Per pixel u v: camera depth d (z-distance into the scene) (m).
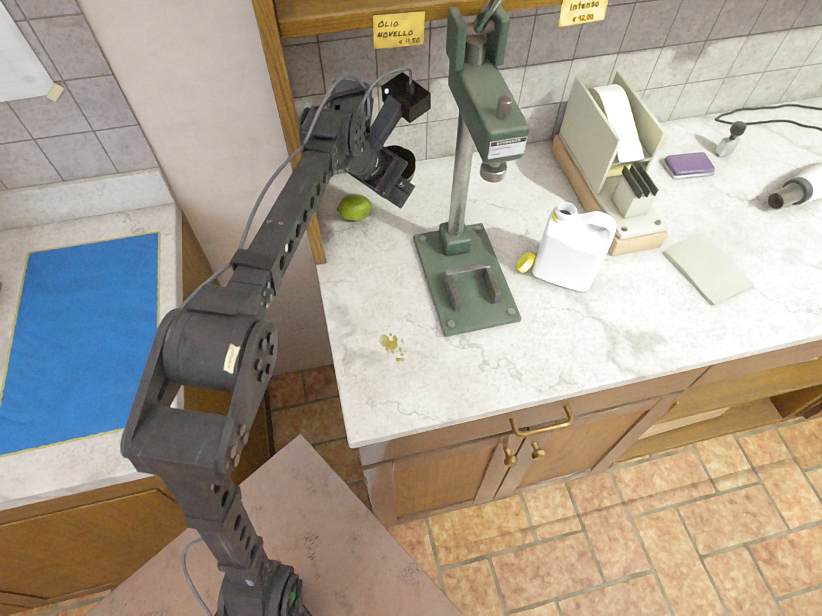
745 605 1.550
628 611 1.539
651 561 1.612
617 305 1.028
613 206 1.091
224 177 1.161
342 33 0.952
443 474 1.246
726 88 1.286
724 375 1.113
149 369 0.426
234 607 0.644
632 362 0.962
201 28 0.899
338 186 1.193
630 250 1.088
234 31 0.916
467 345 0.977
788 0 1.122
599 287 1.051
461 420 0.912
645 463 1.772
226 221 1.266
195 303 0.455
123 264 1.067
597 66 1.143
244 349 0.437
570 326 1.001
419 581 0.828
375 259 1.082
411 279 1.056
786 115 1.347
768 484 1.740
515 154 0.707
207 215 1.237
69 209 1.106
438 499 1.441
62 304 1.013
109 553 1.187
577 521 1.671
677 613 1.537
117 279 1.047
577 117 1.123
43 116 0.949
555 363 0.959
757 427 1.845
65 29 0.844
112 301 1.019
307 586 0.823
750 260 1.092
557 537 1.646
